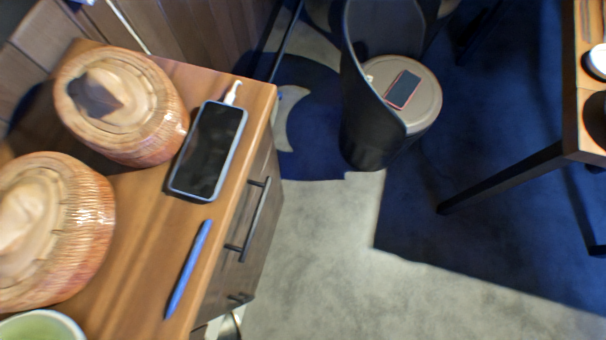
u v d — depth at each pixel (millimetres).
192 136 439
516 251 1214
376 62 1015
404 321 1131
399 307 1148
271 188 824
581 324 1121
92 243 365
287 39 1550
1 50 426
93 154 446
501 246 1222
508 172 837
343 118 1137
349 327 1126
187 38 865
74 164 369
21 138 456
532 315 1134
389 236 1241
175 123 409
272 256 1218
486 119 1424
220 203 418
